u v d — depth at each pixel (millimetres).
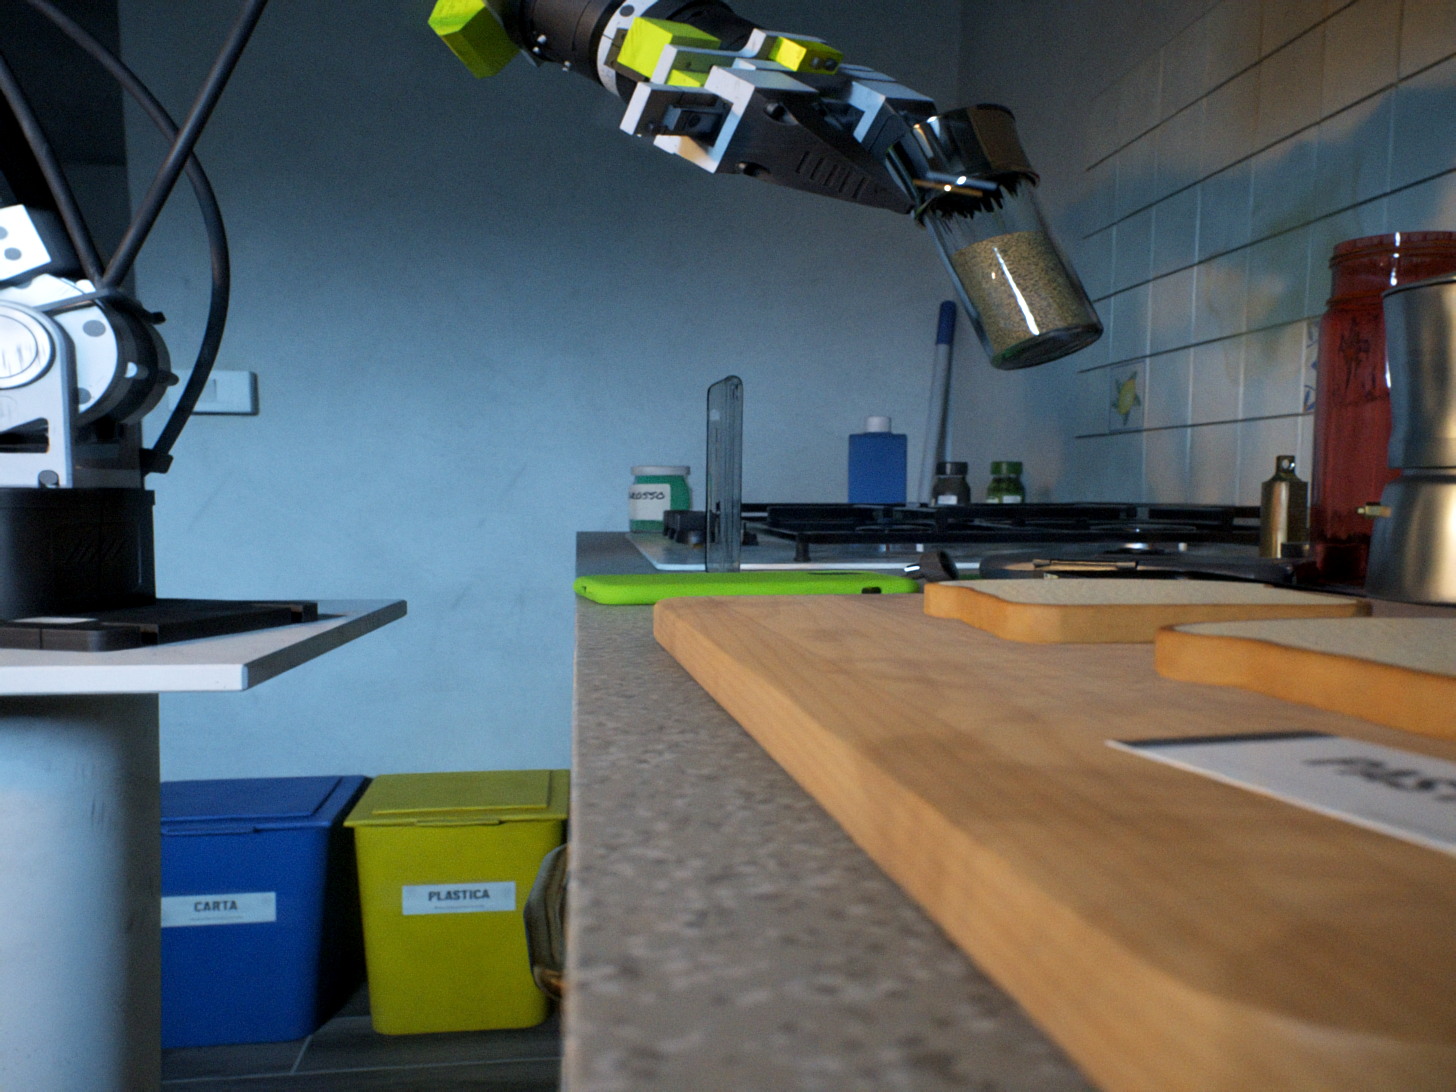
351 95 2071
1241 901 124
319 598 2124
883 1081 119
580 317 2132
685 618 386
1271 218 1192
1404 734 207
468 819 1846
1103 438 1555
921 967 146
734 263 2154
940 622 373
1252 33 1232
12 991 551
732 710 293
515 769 2178
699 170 2137
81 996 566
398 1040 1882
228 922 1845
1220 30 1291
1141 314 1454
